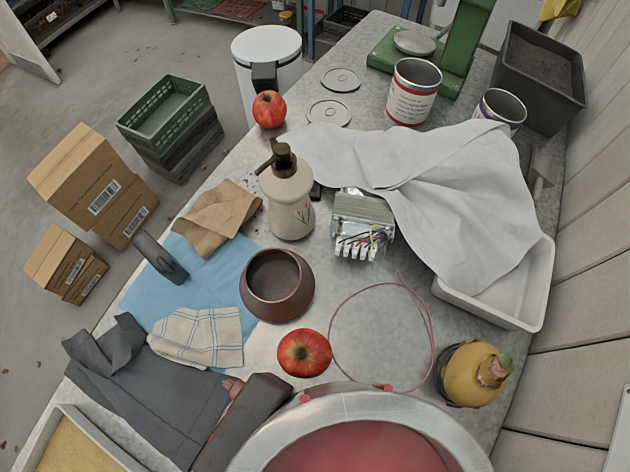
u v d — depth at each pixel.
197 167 1.627
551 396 0.304
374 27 0.728
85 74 2.074
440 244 0.410
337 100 0.593
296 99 0.603
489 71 0.665
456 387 0.323
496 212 0.429
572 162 0.523
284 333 0.419
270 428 0.203
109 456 0.330
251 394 0.275
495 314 0.368
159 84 1.406
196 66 2.019
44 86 2.057
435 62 0.622
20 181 1.633
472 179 0.427
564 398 0.281
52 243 1.135
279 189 0.361
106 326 0.416
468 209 0.411
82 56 2.202
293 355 0.350
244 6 2.129
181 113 1.324
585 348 0.290
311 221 0.455
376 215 0.414
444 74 0.605
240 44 1.168
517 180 0.401
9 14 1.388
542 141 0.572
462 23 0.497
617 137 0.386
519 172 0.403
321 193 0.510
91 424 0.347
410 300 0.438
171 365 0.379
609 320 0.271
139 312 0.426
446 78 0.599
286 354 0.352
